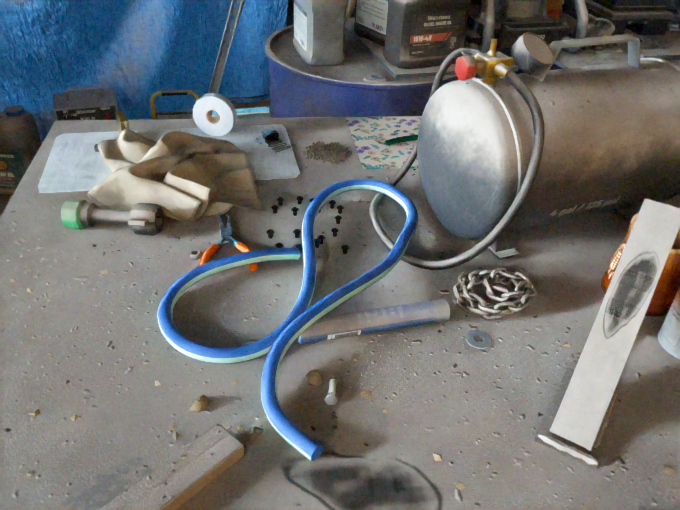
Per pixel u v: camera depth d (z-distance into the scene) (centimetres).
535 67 77.8
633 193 87.7
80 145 110.8
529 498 57.5
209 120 114.9
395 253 83.3
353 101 154.7
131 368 68.5
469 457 60.9
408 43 153.0
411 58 155.3
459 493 57.6
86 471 57.8
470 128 78.2
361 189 99.3
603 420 63.8
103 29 281.1
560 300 81.3
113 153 106.8
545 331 76.3
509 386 68.7
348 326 72.3
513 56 78.6
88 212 87.9
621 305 63.5
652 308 78.5
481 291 82.1
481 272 81.7
